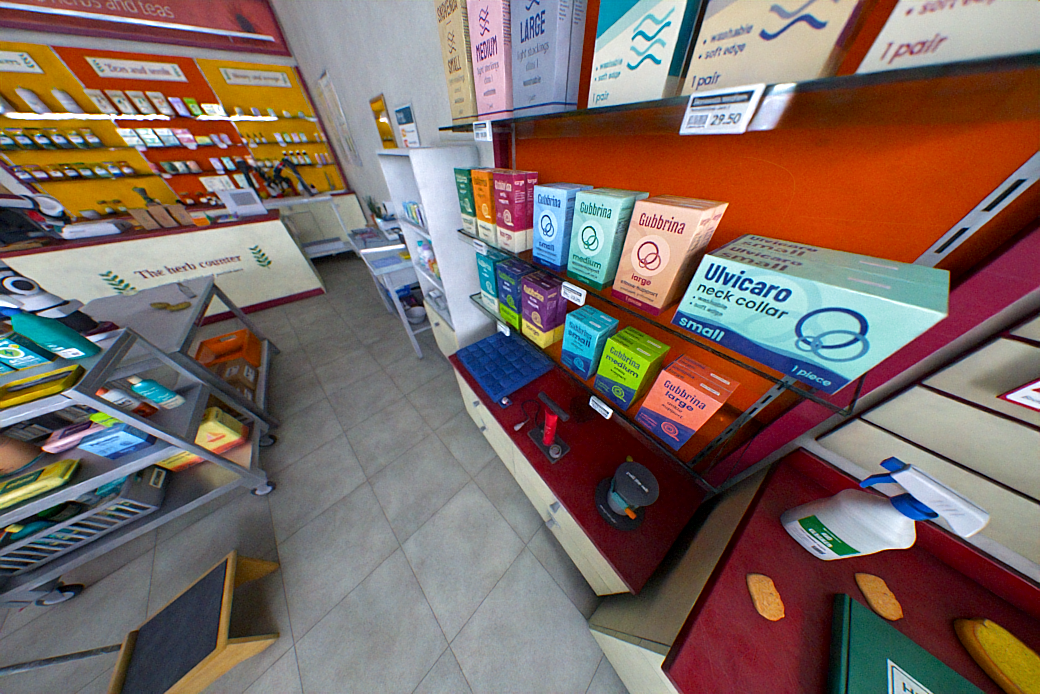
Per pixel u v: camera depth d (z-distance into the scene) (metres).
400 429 1.651
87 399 0.765
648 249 0.398
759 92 0.227
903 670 0.347
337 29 1.684
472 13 0.473
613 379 0.599
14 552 0.906
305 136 3.605
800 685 0.352
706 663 0.368
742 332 0.344
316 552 1.162
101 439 0.897
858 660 0.354
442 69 0.991
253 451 1.310
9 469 0.907
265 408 1.657
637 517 0.702
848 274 0.280
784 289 0.291
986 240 0.297
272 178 3.446
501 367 1.127
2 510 0.825
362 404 1.818
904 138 0.310
